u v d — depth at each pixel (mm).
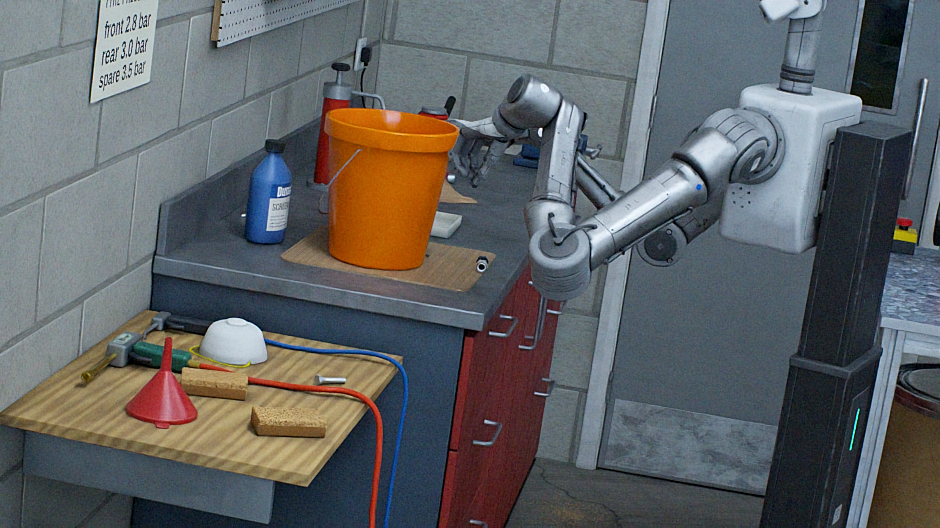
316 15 4596
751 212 3463
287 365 3407
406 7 5384
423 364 3593
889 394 4013
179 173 3712
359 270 3716
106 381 3174
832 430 3490
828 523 3582
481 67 5386
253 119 4195
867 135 3394
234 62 3961
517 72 5372
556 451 5583
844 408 3485
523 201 4614
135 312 3583
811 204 3462
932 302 4167
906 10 5153
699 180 3284
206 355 3379
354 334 3603
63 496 3334
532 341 4680
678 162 3298
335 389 3259
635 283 5442
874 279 3534
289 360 3438
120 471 3062
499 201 4575
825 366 3476
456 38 5379
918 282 4351
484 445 3827
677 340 5456
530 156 5073
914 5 5151
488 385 3925
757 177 3402
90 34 3075
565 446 5575
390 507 3663
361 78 5141
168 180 3649
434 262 3865
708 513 5330
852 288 3449
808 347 3504
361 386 3347
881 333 4027
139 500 3748
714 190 3315
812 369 3489
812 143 3394
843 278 3454
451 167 4917
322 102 4827
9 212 2865
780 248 3476
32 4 2803
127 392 3134
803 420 3513
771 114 3413
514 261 3988
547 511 5181
